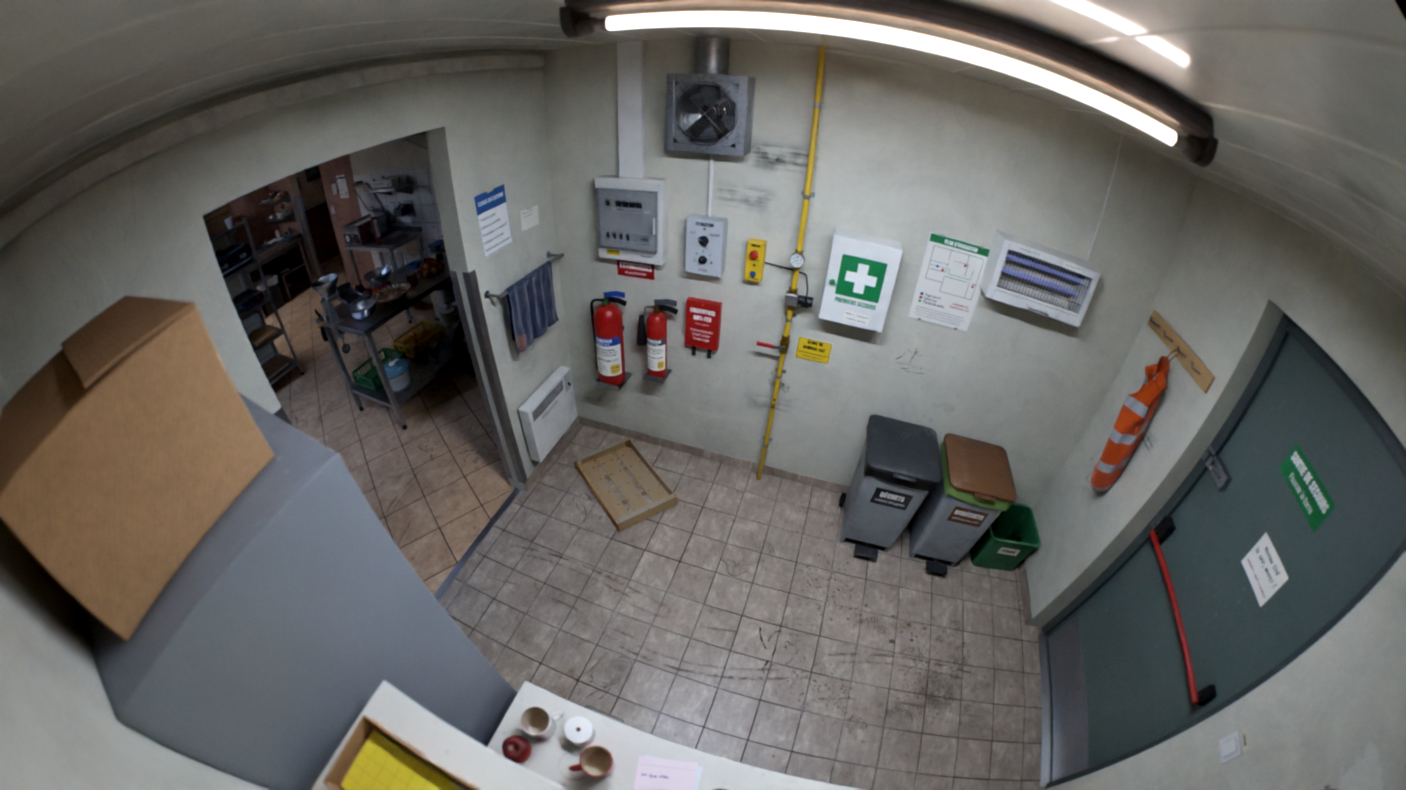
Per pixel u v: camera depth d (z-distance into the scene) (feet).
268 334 10.780
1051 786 3.931
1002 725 5.103
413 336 12.068
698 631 6.903
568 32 2.282
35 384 0.750
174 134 1.742
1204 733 1.701
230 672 1.123
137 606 0.860
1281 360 2.116
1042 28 1.347
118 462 0.841
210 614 1.069
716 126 5.438
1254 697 1.279
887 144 5.191
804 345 7.540
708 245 6.794
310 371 12.435
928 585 7.382
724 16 2.019
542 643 6.618
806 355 7.638
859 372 7.459
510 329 7.425
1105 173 3.998
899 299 6.455
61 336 1.283
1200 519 3.288
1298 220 1.325
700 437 9.671
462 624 6.731
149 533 0.970
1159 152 3.257
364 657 1.942
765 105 5.455
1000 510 6.351
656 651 6.618
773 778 2.945
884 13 1.685
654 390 9.334
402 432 10.344
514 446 8.334
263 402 3.474
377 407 11.072
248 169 2.634
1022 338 5.944
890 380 7.320
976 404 6.919
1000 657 6.063
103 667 0.636
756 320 7.596
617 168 6.760
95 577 0.683
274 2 0.925
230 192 2.546
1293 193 0.965
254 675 1.245
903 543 8.154
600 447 10.171
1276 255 1.891
